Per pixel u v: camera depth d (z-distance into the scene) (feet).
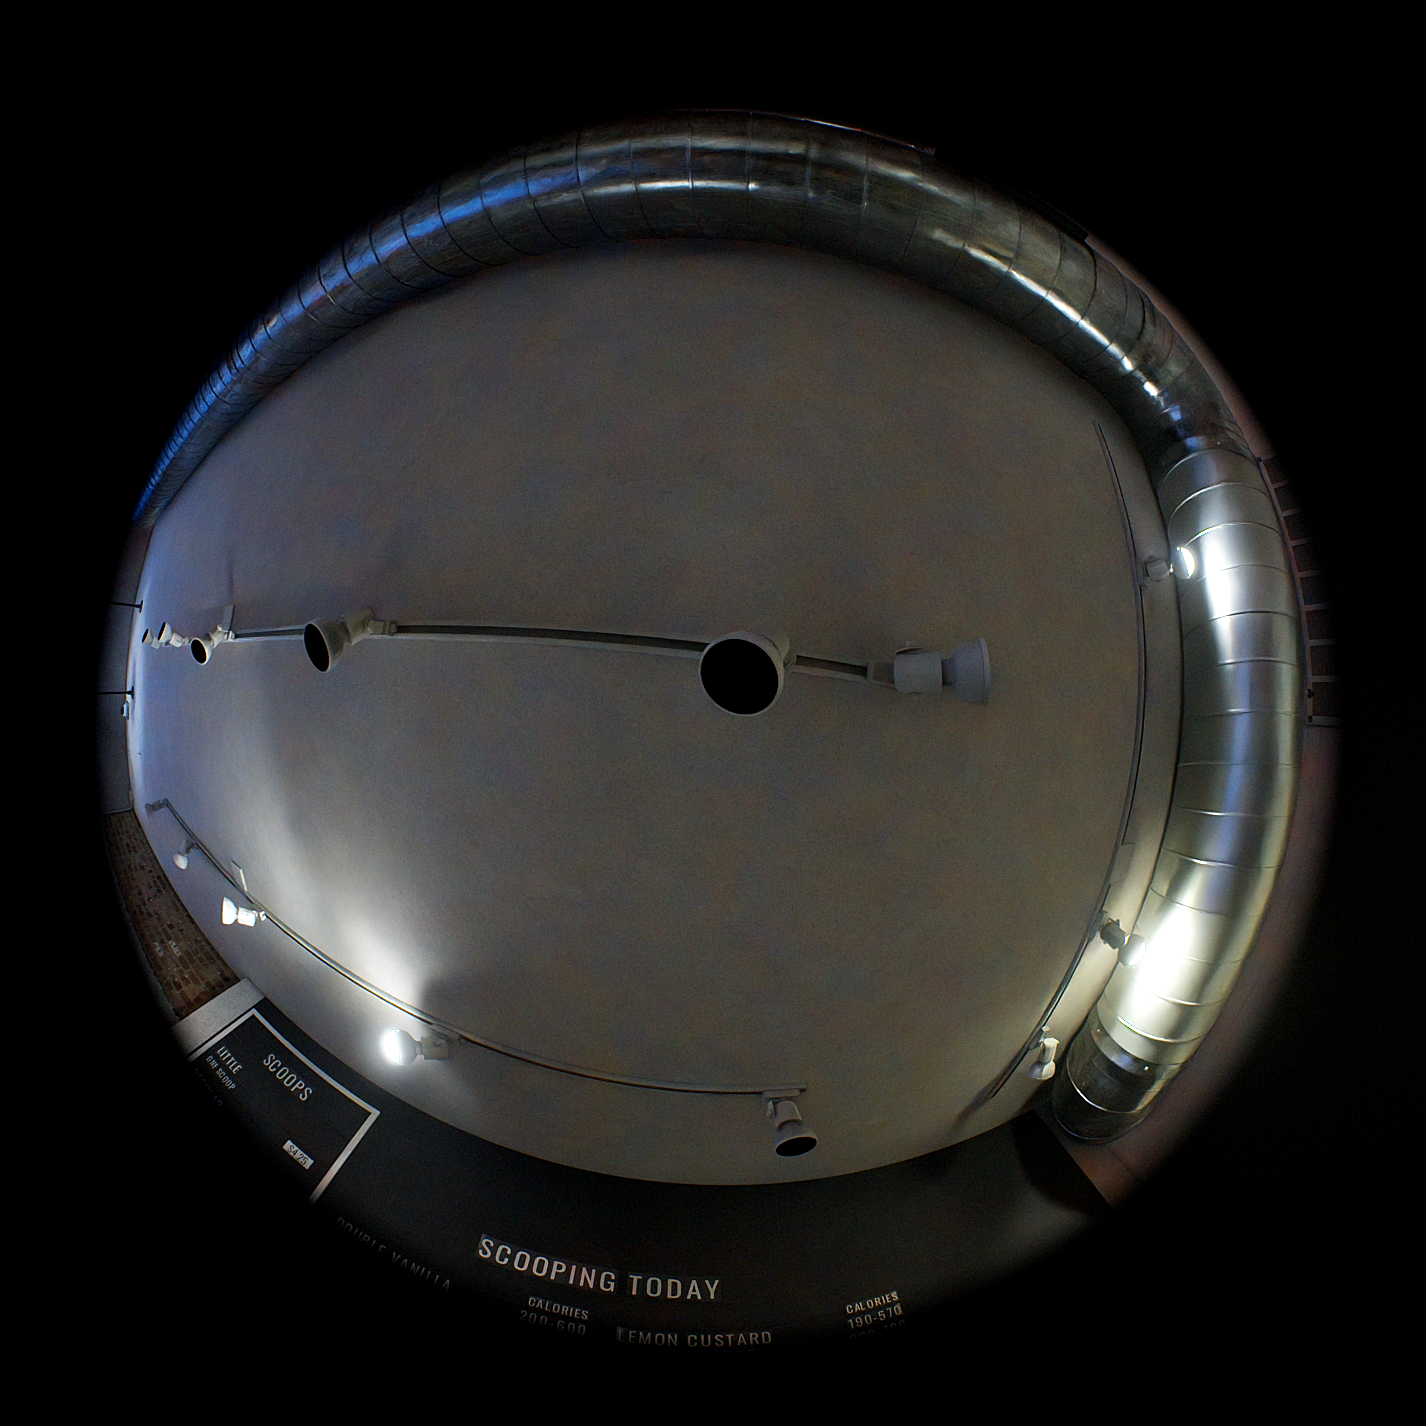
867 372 1.814
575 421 1.792
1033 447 1.877
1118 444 1.879
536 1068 2.070
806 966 2.052
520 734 1.911
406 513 1.779
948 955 2.095
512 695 1.896
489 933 1.979
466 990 2.005
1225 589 1.082
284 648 1.779
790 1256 1.167
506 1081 2.081
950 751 1.994
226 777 1.794
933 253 1.024
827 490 1.877
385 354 1.568
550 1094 2.097
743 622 1.913
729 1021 2.066
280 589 1.732
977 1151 2.123
